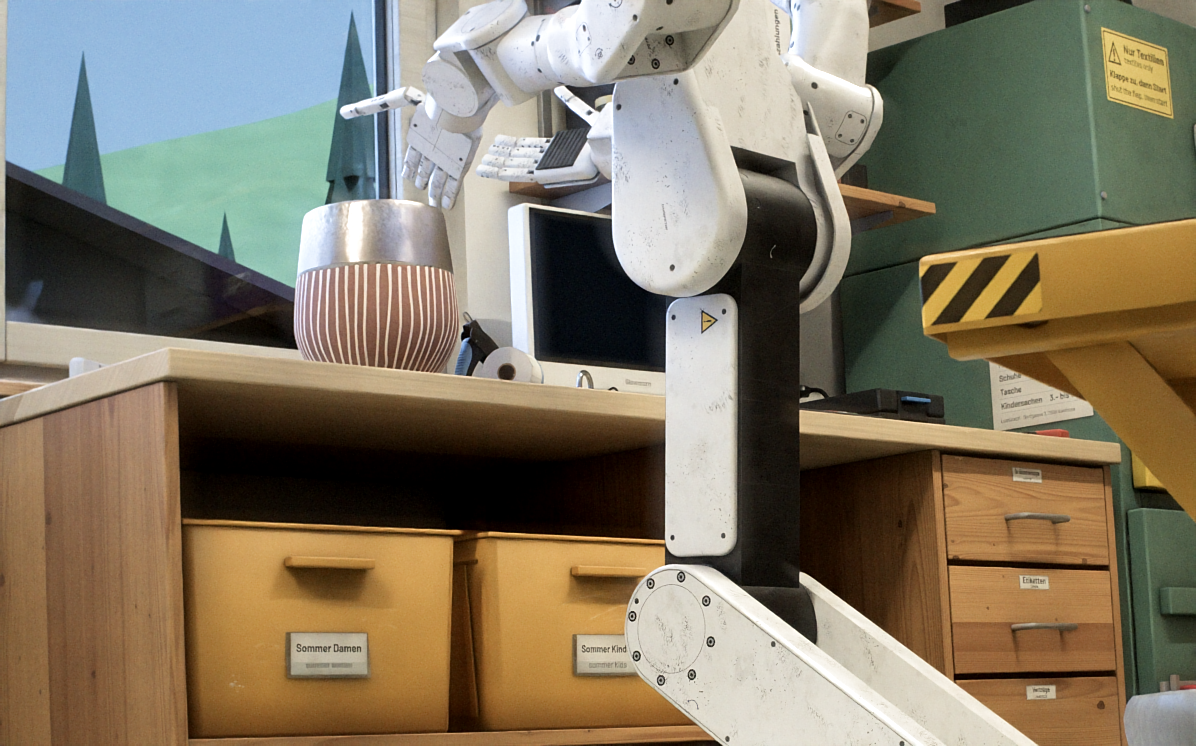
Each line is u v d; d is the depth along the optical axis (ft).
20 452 9.234
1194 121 13.845
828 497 12.062
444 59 8.338
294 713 8.902
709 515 8.033
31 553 9.137
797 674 7.595
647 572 10.273
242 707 8.740
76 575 8.885
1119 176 13.196
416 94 8.777
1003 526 11.942
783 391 8.181
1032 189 13.346
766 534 8.076
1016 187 13.426
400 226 9.482
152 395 8.556
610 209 13.085
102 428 8.795
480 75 8.366
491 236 12.526
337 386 8.997
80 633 8.848
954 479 11.704
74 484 8.923
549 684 9.817
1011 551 11.966
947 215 13.769
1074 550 12.352
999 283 3.455
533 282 11.804
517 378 10.107
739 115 8.167
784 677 7.627
